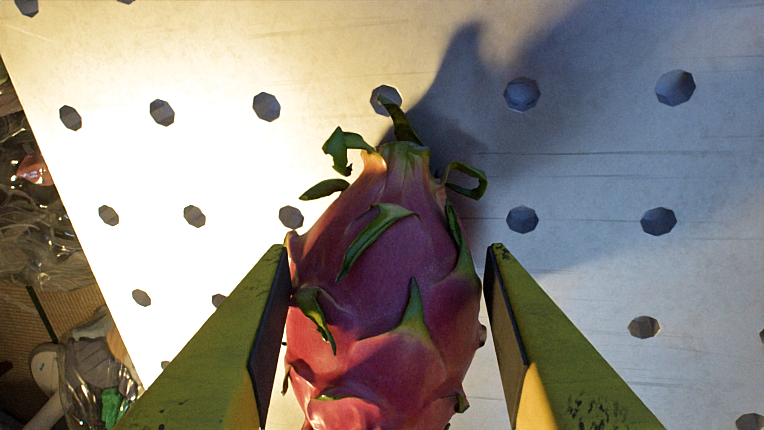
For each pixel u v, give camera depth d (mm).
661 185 198
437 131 209
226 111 227
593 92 188
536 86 203
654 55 178
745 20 166
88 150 255
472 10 185
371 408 166
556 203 211
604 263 218
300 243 196
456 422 283
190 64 220
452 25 189
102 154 254
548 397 121
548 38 183
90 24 223
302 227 246
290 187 237
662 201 200
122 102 237
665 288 217
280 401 310
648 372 239
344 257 170
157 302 295
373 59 201
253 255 262
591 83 187
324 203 237
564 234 217
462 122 205
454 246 186
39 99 248
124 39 222
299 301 177
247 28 207
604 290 224
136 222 270
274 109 235
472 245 229
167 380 126
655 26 173
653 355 234
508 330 147
